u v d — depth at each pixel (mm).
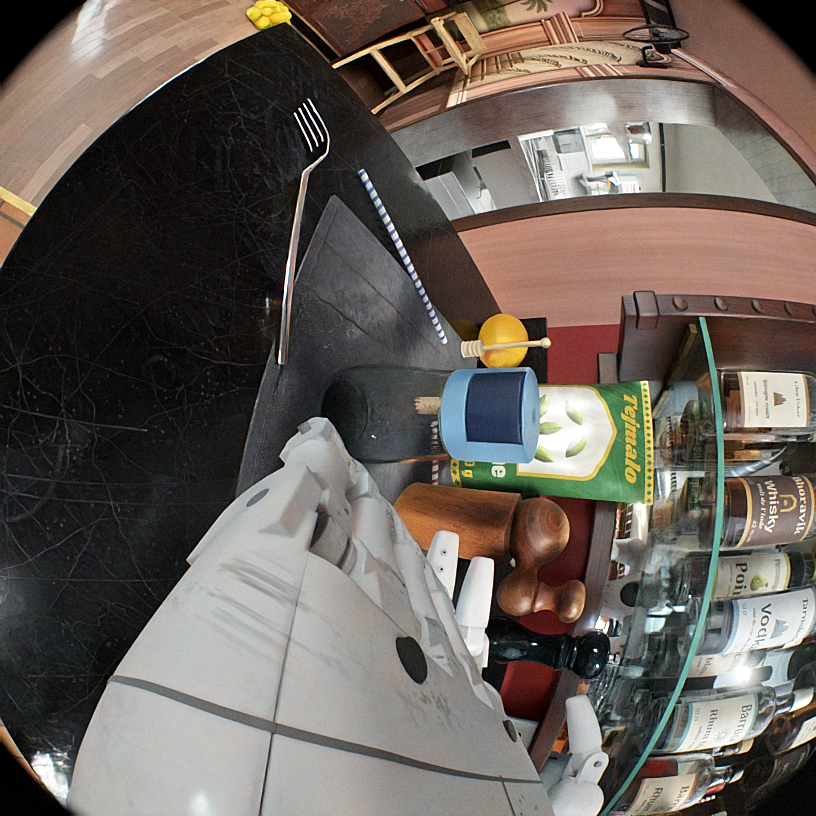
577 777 54
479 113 1110
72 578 69
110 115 380
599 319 542
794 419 178
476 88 1122
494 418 143
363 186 234
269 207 160
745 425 221
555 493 320
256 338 164
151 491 112
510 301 655
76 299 77
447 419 155
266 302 168
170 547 117
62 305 71
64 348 75
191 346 131
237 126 126
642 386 324
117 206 83
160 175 97
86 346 85
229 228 140
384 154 257
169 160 98
